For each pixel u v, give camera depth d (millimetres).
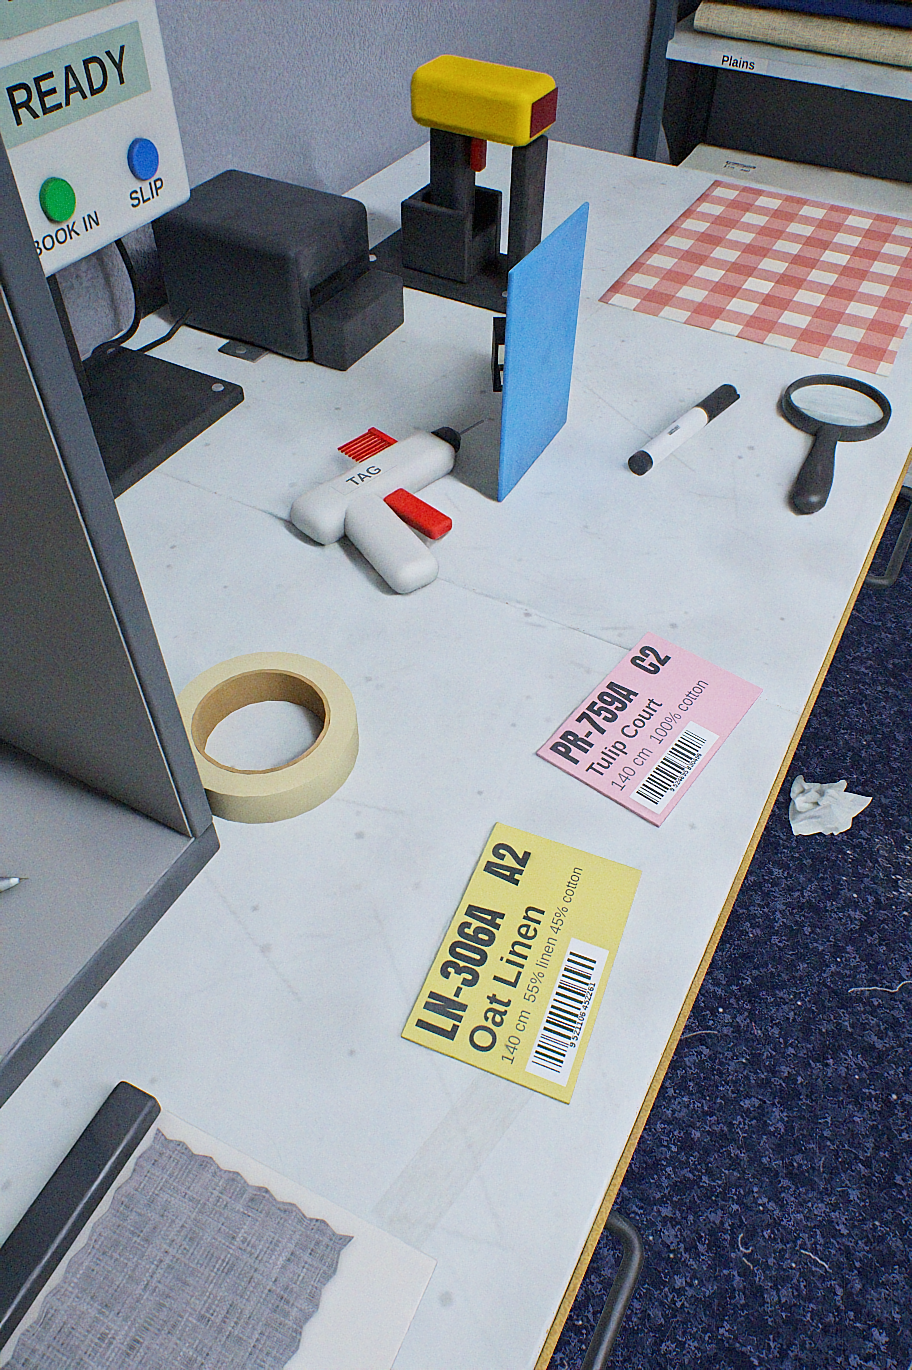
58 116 611
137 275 880
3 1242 383
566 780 540
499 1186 400
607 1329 447
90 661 403
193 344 853
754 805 530
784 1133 1257
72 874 464
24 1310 360
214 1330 360
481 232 901
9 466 333
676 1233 1177
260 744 553
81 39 606
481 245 906
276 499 706
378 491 677
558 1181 401
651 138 1810
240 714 568
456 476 728
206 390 775
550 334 673
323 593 639
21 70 578
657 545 678
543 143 830
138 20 637
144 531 679
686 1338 1105
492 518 695
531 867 498
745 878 1512
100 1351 355
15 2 559
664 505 709
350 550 669
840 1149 1245
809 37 1630
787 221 1047
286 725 563
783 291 937
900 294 936
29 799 492
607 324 889
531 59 1379
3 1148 406
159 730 418
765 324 891
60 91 605
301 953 467
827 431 752
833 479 734
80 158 637
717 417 788
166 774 442
